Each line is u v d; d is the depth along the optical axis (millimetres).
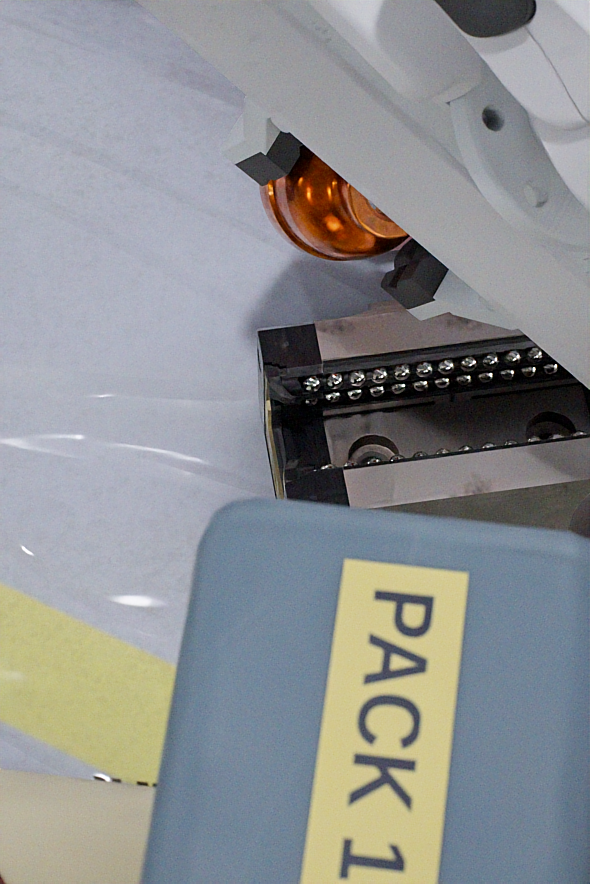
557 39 436
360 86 518
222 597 312
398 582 312
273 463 658
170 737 304
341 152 544
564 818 295
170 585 650
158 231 717
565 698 304
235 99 746
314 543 316
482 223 541
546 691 304
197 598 315
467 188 531
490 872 290
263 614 310
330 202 596
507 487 620
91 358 692
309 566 314
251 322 699
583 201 463
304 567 314
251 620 309
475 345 646
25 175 729
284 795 296
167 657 638
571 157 457
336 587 312
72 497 666
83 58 755
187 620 315
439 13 488
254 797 296
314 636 308
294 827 294
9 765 621
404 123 522
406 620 309
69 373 689
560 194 508
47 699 632
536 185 508
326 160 552
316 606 311
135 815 387
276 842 293
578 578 313
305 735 300
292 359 643
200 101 745
